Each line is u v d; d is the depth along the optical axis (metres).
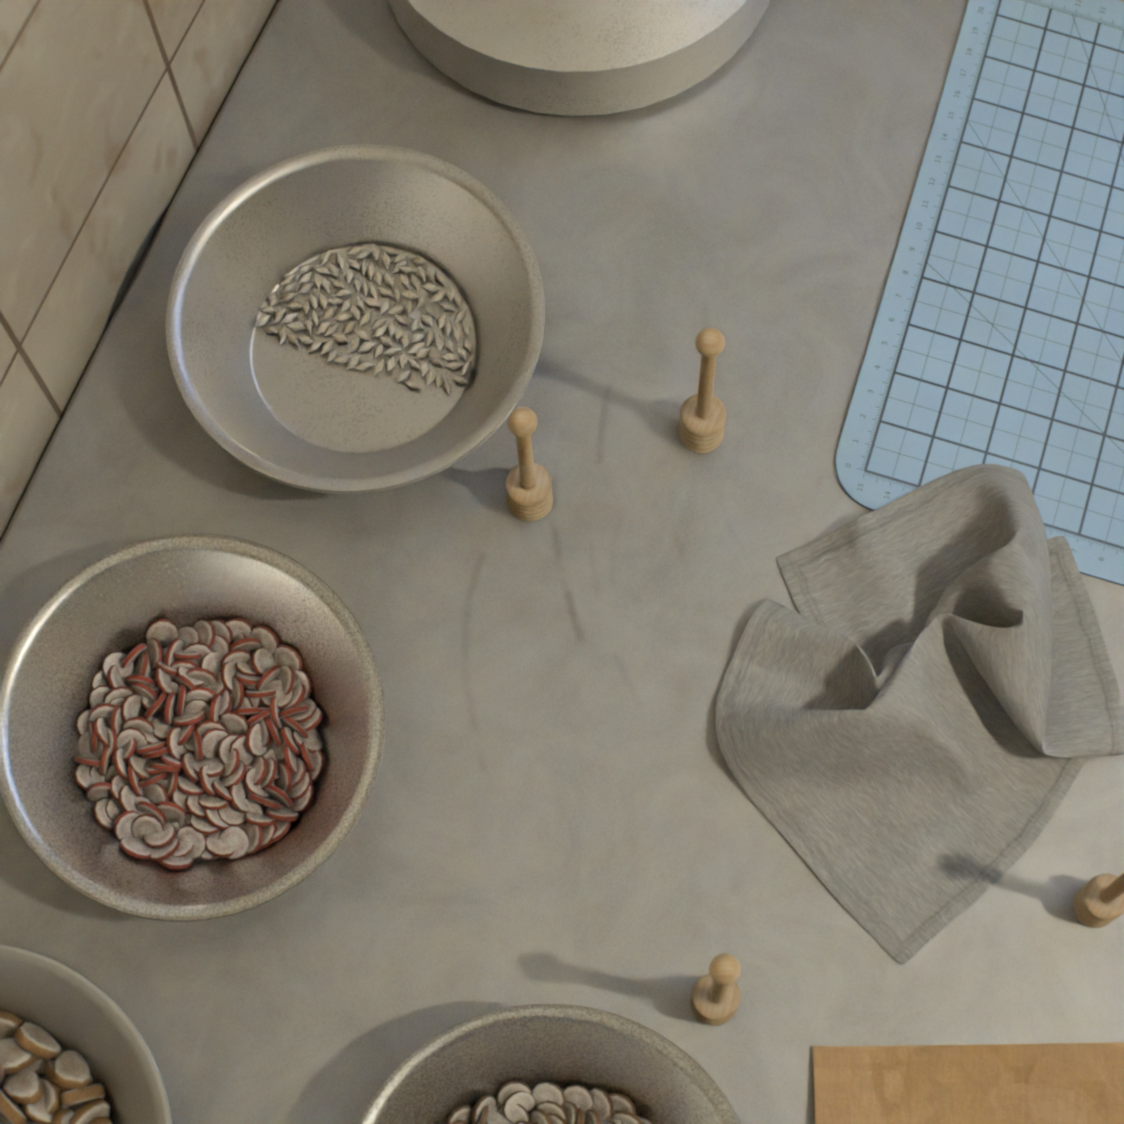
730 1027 0.983
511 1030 0.945
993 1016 0.982
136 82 1.009
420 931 0.998
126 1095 0.955
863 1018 0.983
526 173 1.106
